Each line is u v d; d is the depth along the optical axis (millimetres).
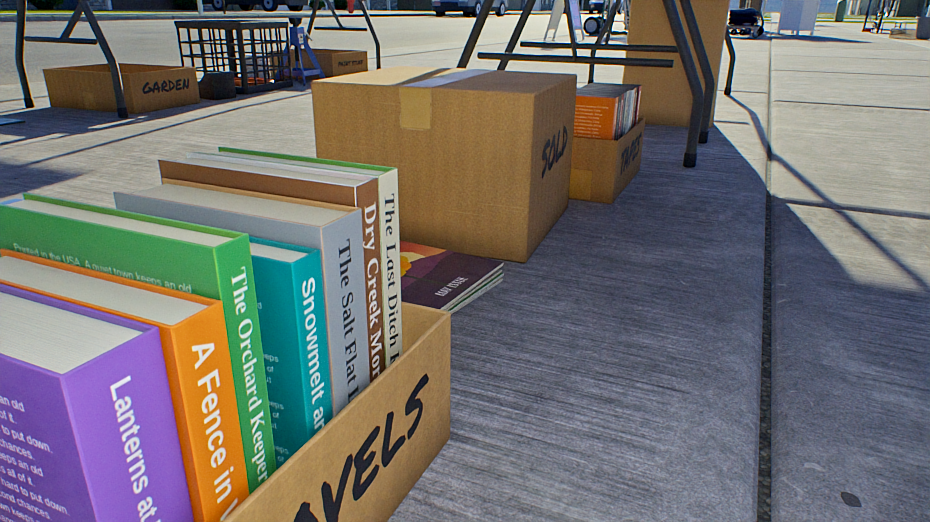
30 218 322
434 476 499
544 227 1001
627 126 1284
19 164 1442
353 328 385
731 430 558
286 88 2823
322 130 955
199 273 283
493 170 883
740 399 604
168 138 1741
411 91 884
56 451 240
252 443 319
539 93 853
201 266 281
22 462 255
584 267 906
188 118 2050
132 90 2092
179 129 1868
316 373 357
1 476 267
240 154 461
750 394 617
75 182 1303
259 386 317
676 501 477
